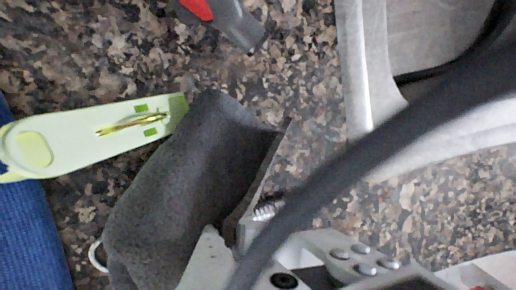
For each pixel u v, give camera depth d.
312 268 0.100
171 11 0.155
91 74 0.146
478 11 0.451
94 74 0.147
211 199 0.148
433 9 0.427
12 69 0.137
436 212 0.240
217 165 0.149
